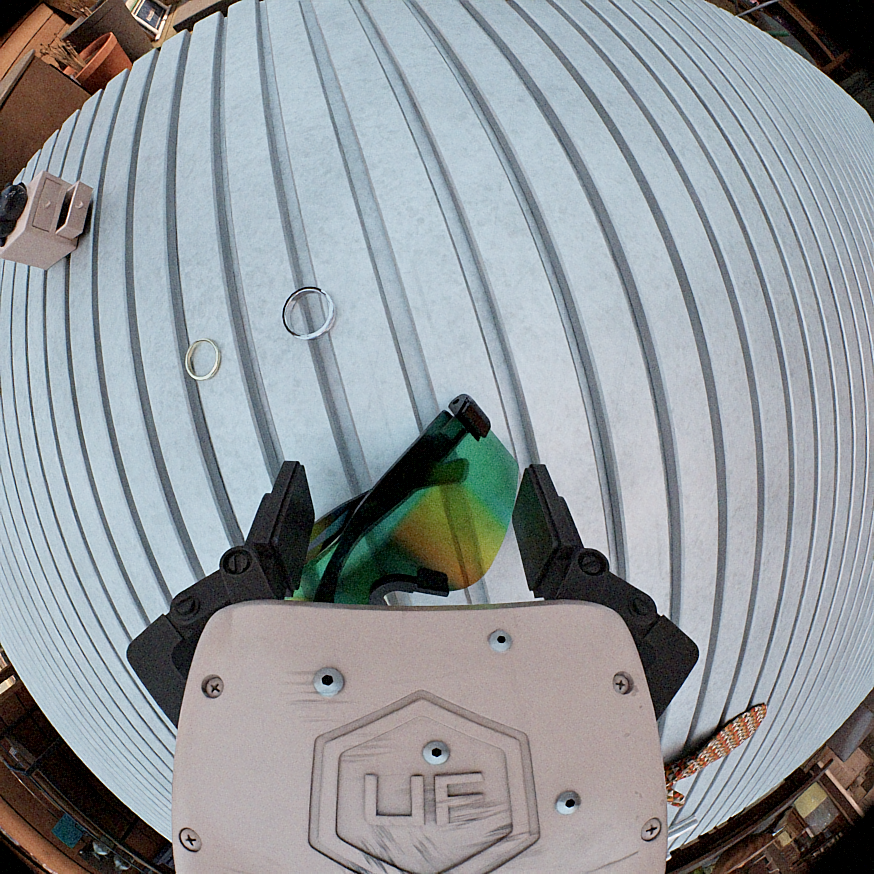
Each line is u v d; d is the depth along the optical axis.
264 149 0.140
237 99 0.136
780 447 0.145
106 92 0.130
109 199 0.145
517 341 0.148
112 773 0.231
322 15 0.123
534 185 0.139
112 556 0.172
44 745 0.444
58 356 0.158
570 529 0.104
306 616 0.067
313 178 0.142
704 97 0.118
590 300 0.144
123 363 0.156
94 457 0.164
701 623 0.159
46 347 0.163
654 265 0.140
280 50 0.129
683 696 0.166
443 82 0.132
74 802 0.278
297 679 0.055
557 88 0.129
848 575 0.151
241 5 0.118
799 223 0.125
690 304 0.147
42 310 0.157
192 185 0.144
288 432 0.156
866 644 0.161
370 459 0.156
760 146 0.119
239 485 0.160
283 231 0.146
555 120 0.137
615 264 0.152
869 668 0.166
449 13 0.122
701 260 0.137
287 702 0.051
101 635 0.182
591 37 0.119
